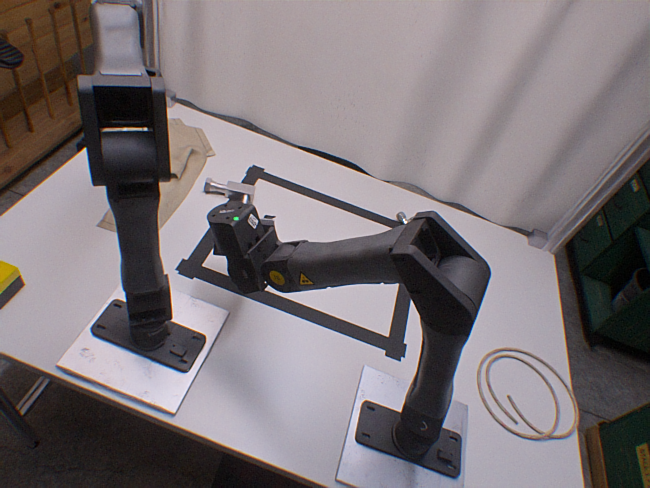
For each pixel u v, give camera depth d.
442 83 1.032
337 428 0.748
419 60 0.996
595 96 0.941
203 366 0.766
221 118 2.610
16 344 0.715
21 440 1.243
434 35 0.951
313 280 0.581
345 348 0.855
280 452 0.701
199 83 1.217
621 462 1.516
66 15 2.208
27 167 1.920
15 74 1.832
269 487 1.367
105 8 0.547
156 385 0.714
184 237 0.945
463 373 0.879
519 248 1.185
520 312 1.028
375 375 0.818
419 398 0.615
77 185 0.972
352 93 1.123
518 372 0.912
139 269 0.618
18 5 1.914
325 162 1.239
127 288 0.635
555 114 0.994
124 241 0.571
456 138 1.118
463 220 1.209
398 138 1.143
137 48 0.517
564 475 0.783
